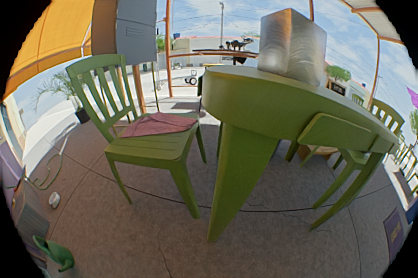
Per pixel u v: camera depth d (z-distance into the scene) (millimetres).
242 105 102
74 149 993
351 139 80
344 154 453
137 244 436
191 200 509
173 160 386
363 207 434
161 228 544
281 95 83
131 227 509
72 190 561
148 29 754
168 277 322
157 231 526
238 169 181
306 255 360
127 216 559
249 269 372
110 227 466
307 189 738
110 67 408
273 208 655
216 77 110
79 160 858
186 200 508
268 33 173
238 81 95
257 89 89
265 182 824
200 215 633
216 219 304
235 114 110
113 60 411
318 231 459
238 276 346
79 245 259
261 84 87
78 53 874
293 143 883
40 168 527
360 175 251
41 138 1176
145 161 399
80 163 828
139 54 798
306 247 402
